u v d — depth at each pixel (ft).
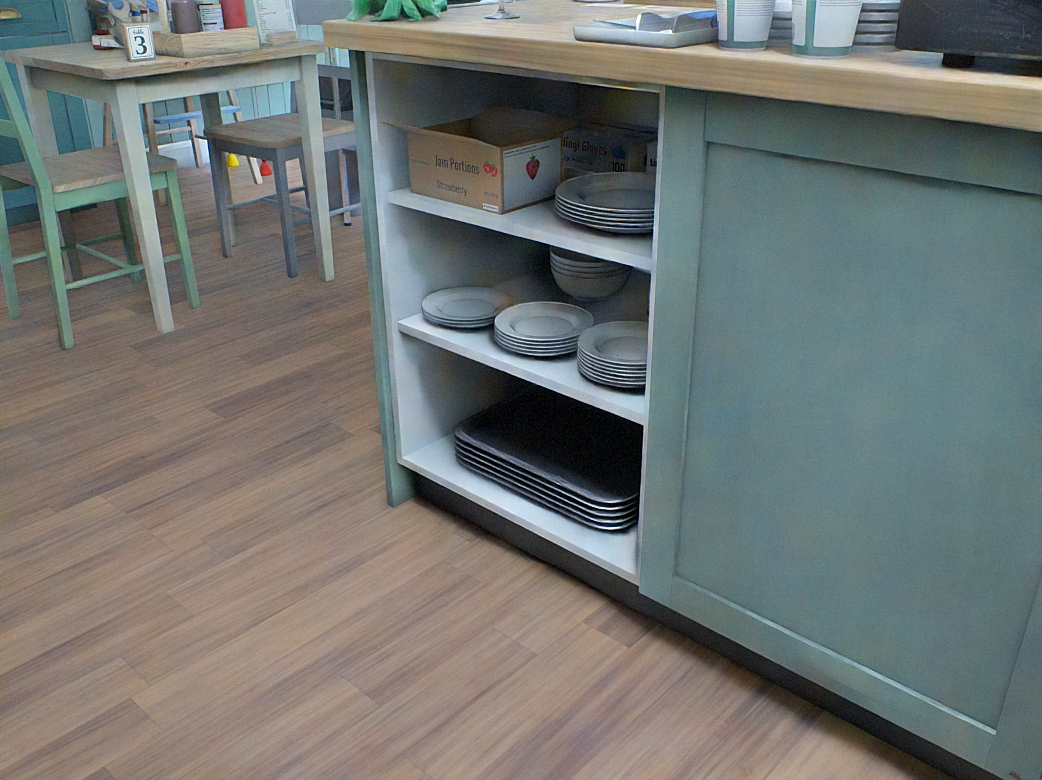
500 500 5.664
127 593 5.526
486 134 5.499
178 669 4.955
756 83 3.434
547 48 4.024
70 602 5.455
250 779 4.309
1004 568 3.548
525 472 5.568
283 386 7.981
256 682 4.866
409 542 5.957
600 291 5.858
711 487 4.400
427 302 5.747
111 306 9.717
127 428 7.348
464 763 4.383
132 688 4.832
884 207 3.401
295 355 8.550
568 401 6.399
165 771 4.352
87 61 8.253
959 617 3.746
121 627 5.257
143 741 4.514
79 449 7.060
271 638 5.167
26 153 7.985
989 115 2.938
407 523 6.145
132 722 4.624
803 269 3.705
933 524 3.689
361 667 4.959
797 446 4.001
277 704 4.727
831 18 3.290
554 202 5.152
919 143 3.216
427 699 4.749
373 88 5.117
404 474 6.282
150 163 8.950
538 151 5.011
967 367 3.390
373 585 5.574
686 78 3.622
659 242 4.100
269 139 9.855
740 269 3.900
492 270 6.241
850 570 4.027
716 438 4.283
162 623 5.285
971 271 3.267
